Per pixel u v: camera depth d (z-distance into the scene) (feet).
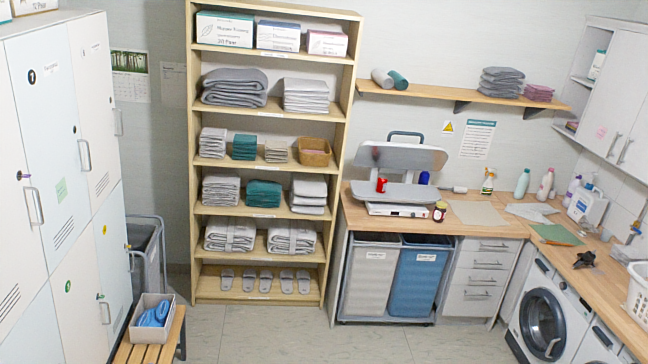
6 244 4.172
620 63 8.679
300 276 11.329
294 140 10.294
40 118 4.650
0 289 4.121
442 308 10.589
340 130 9.529
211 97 8.667
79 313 5.991
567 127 10.403
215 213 9.569
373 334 10.507
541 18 9.613
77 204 5.708
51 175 4.966
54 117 4.952
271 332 10.194
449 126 10.526
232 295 10.624
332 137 10.349
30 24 4.706
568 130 10.321
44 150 4.775
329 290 10.931
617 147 8.624
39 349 4.940
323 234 11.152
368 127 10.357
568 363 8.556
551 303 8.936
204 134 8.998
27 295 4.610
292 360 9.546
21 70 4.242
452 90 9.781
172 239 11.202
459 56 9.815
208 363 9.226
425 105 10.248
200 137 9.092
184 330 8.843
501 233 9.543
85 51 5.649
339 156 9.447
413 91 9.263
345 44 8.476
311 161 9.368
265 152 9.353
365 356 9.878
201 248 10.238
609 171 10.213
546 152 11.096
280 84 9.687
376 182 10.069
